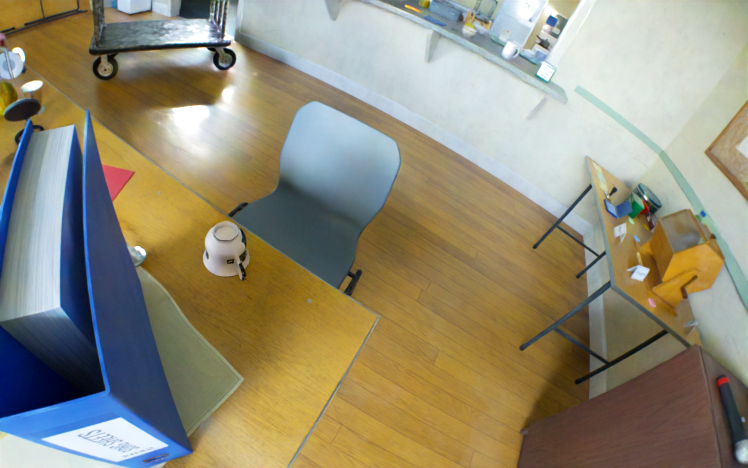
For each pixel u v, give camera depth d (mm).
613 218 1315
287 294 567
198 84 2249
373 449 1067
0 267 151
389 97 2692
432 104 2562
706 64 1383
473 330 1550
